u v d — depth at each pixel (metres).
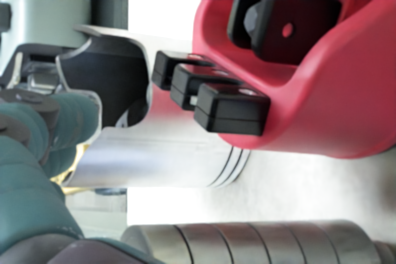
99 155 0.212
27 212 0.072
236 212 0.249
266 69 0.169
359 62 0.136
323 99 0.139
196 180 0.243
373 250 0.154
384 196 0.172
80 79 0.266
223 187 0.261
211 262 0.131
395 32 0.138
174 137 0.222
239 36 0.170
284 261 0.140
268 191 0.228
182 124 0.222
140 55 0.266
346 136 0.154
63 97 0.123
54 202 0.076
